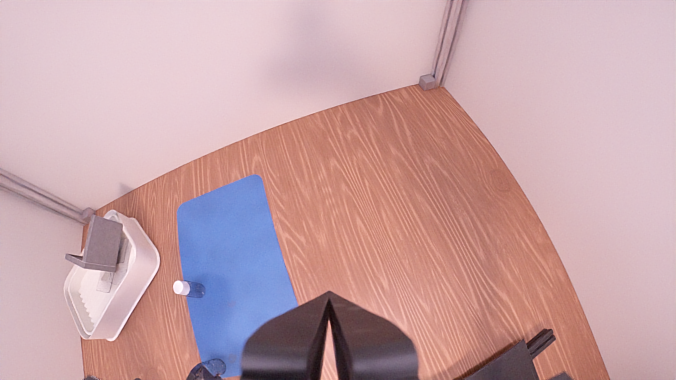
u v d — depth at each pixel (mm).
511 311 415
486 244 489
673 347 167
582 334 355
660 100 164
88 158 433
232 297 466
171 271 495
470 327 412
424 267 479
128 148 487
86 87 307
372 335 68
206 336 424
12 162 291
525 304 416
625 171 250
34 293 310
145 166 566
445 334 412
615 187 276
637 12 148
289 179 591
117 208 585
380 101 695
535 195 498
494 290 441
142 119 448
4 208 287
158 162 580
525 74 404
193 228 542
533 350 347
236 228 538
